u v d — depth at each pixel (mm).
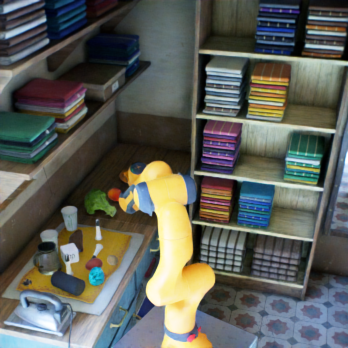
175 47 3076
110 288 2240
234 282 3548
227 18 2899
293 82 3002
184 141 3406
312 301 3452
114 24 2912
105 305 2152
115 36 2846
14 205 2347
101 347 2134
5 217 2288
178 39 3045
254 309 3381
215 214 3285
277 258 3346
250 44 2801
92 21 2245
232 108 2883
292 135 3095
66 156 2791
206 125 3036
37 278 2285
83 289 2200
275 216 3386
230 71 2749
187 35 3019
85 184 3014
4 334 2075
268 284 3482
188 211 3502
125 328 2443
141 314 3136
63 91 2173
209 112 2916
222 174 3094
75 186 2970
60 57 2388
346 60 2572
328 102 3014
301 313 3355
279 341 3149
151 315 2175
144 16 3022
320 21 2512
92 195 2655
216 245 3405
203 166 3120
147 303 3203
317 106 3043
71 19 2062
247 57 2940
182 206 1709
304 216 3390
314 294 3511
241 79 2774
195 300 1836
